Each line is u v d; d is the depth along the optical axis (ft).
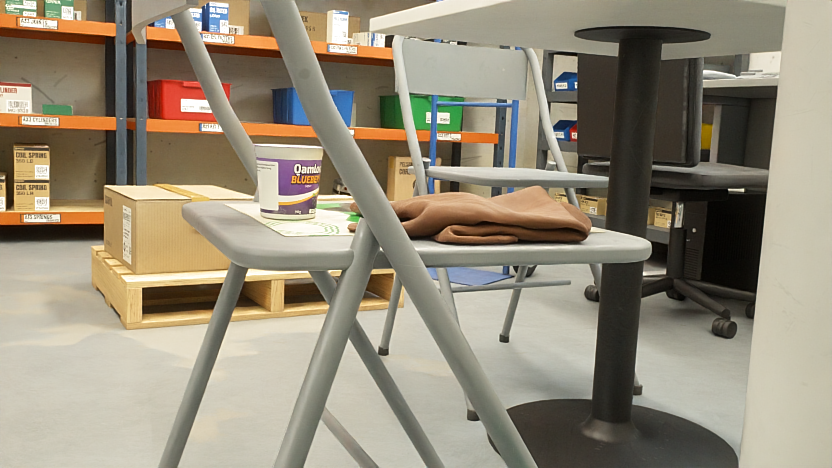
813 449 1.090
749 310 8.229
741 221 9.417
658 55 4.407
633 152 4.446
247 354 6.243
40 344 6.261
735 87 8.213
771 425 1.154
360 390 5.525
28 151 10.756
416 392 5.536
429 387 5.653
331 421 3.085
